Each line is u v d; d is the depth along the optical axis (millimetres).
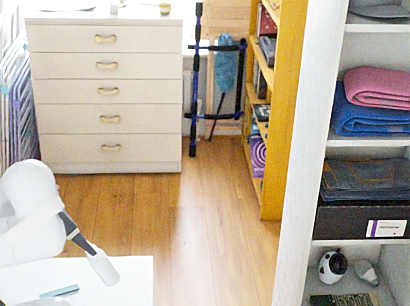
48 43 2901
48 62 2950
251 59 3400
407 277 1844
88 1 3060
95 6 2950
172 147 3255
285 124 2738
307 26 1618
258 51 3093
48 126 3129
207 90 3557
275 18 2579
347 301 1920
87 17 2854
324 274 1981
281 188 2919
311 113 1584
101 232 2880
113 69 2973
